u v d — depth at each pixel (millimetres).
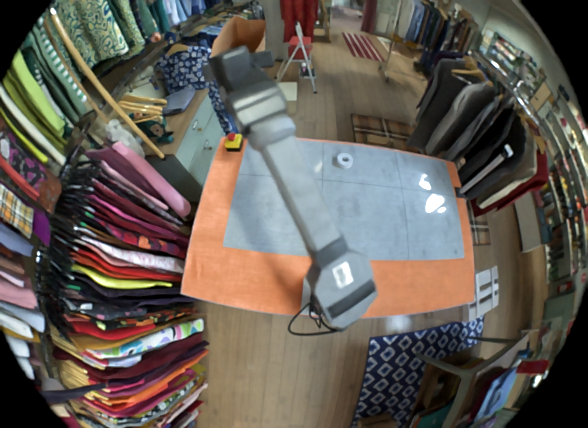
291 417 875
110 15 185
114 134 562
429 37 1364
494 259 1204
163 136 894
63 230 440
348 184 798
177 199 881
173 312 794
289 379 1037
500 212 1396
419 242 681
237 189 813
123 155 536
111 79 619
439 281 608
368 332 1148
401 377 938
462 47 1256
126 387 307
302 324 1212
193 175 1113
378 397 886
